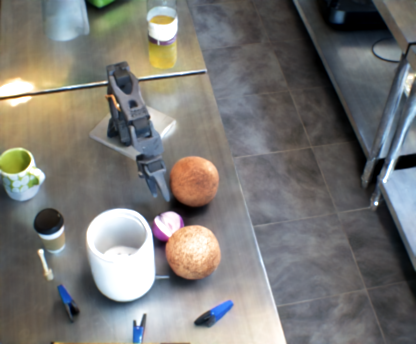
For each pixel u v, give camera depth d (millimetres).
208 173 1473
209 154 1650
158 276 1407
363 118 2577
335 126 2819
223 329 1354
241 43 3142
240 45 3132
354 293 2314
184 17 1991
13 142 1658
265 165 2671
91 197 1556
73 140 1667
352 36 2895
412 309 2277
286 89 2952
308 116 2851
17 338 1324
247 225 1520
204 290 1411
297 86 2966
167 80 1813
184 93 1783
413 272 2372
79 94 1771
